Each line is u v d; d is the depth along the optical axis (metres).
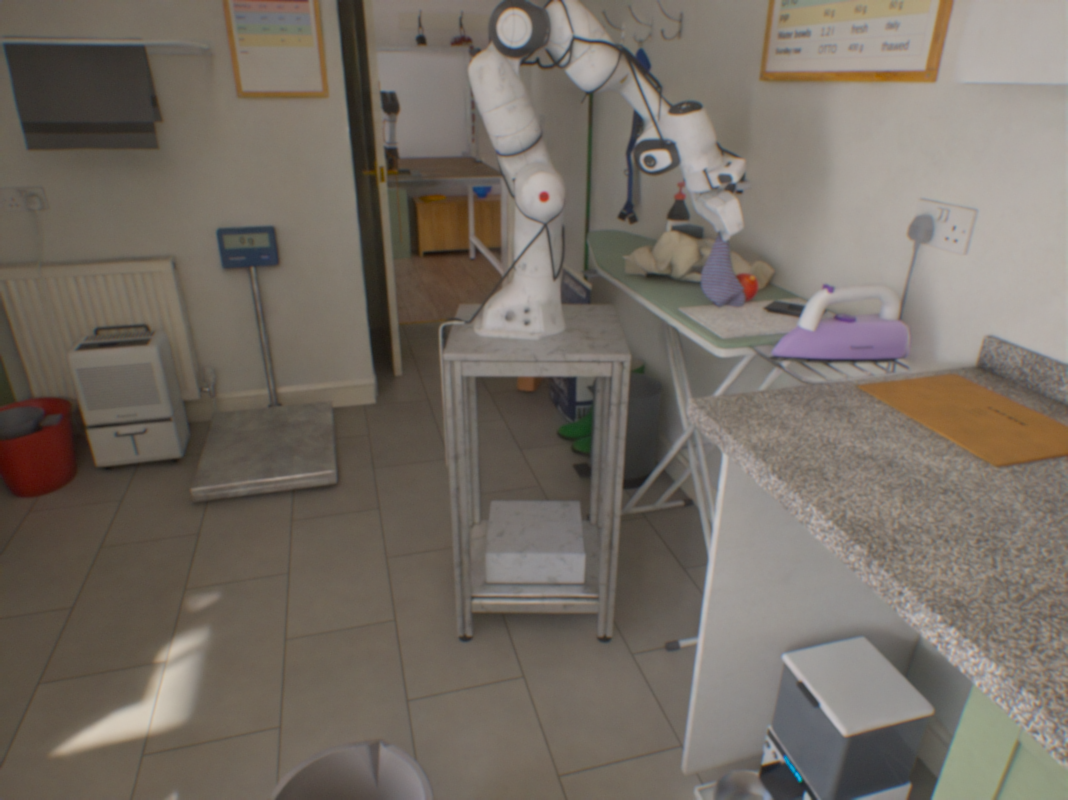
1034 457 1.024
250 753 1.633
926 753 1.606
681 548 2.348
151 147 2.434
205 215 2.876
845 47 1.619
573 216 3.599
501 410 3.312
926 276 1.479
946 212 1.399
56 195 2.712
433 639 1.965
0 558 2.287
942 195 1.418
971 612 0.733
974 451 1.040
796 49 1.784
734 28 2.051
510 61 1.498
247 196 2.888
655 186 2.659
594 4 3.034
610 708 1.753
